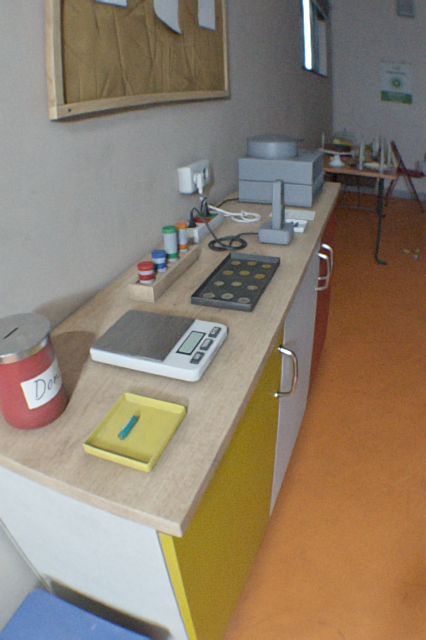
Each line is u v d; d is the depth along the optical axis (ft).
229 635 3.427
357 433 5.882
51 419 1.972
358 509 4.734
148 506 1.573
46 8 1.951
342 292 9.697
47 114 2.314
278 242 3.917
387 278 10.321
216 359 2.427
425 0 12.756
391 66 14.979
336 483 5.130
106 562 1.959
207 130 4.703
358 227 13.802
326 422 6.129
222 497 2.253
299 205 5.033
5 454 1.783
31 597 2.240
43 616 2.124
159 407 2.069
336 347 7.798
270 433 3.409
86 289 3.083
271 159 4.892
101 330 2.731
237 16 4.951
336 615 3.528
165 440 1.832
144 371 2.311
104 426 1.951
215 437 1.905
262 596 3.825
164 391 2.196
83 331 2.727
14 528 2.261
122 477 1.702
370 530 4.440
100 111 2.812
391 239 12.823
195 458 1.797
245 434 2.537
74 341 2.625
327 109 15.140
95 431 1.884
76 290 2.969
